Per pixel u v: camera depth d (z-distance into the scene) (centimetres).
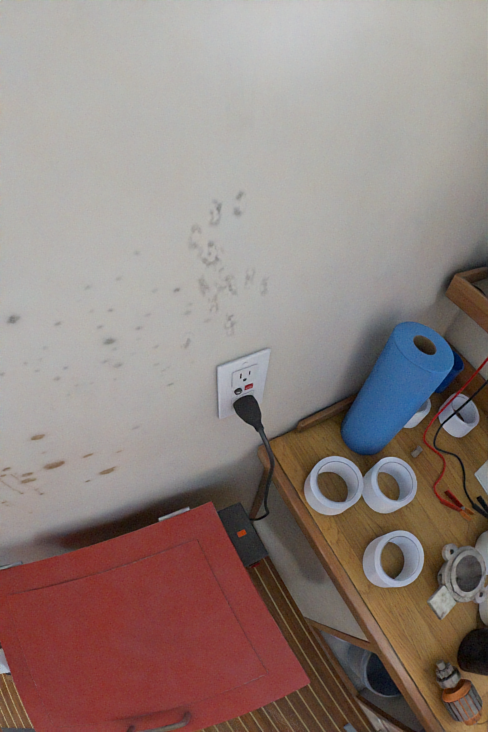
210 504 49.4
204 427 42.6
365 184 22.8
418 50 11.7
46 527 45.6
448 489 47.5
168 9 7.4
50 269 17.1
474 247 41.4
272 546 95.9
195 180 17.3
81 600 36.2
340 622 55.3
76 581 38.3
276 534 84.0
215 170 17.2
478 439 56.0
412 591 36.8
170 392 33.1
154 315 24.4
